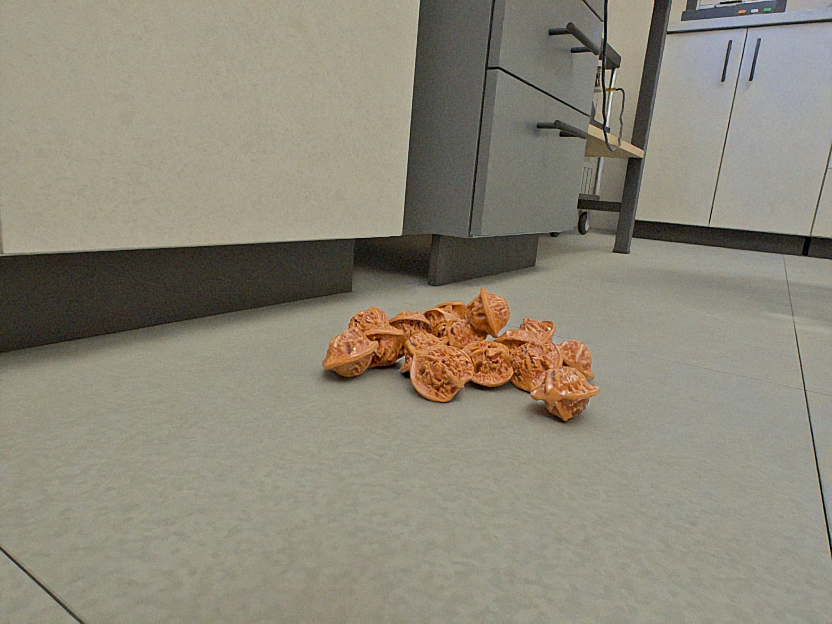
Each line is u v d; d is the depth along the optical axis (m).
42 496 0.243
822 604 0.216
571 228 1.120
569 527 0.251
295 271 0.650
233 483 0.264
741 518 0.271
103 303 0.467
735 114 2.184
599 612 0.201
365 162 0.612
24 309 0.418
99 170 0.377
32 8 0.329
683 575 0.225
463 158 0.772
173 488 0.256
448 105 0.774
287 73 0.497
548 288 0.908
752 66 2.099
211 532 0.227
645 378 0.477
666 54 2.286
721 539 0.252
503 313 0.462
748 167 2.184
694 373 0.503
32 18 0.330
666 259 1.586
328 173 0.566
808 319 0.822
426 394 0.386
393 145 0.650
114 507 0.239
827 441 0.374
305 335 0.521
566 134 0.955
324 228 0.576
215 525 0.232
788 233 2.143
